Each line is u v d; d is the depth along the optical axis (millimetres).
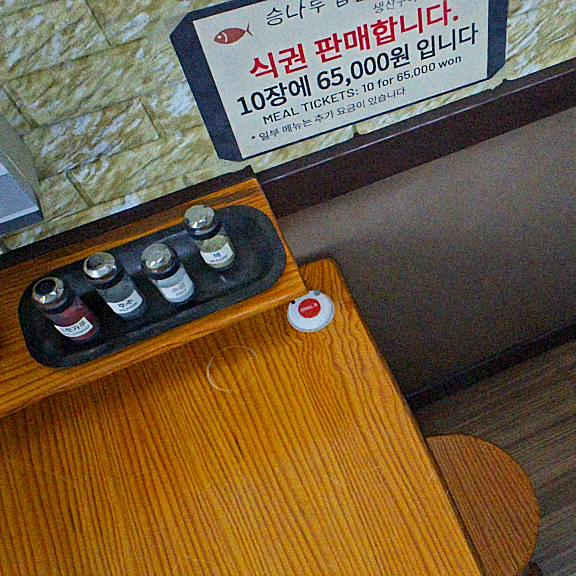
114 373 1133
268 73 945
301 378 1135
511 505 1357
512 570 1309
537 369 1960
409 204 1275
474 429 1888
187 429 1098
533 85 1151
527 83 1150
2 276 968
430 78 1071
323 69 978
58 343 921
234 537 1034
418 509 1055
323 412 1113
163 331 915
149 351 928
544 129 1279
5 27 769
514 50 1106
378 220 1271
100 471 1070
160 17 832
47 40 796
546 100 1191
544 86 1164
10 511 1044
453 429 1887
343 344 1161
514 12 1050
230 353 1151
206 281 967
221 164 1026
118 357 923
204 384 1129
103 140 920
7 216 802
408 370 1744
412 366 1737
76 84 849
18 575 1008
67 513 1044
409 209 1285
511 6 1041
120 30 823
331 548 1030
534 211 1460
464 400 1920
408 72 1045
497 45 1079
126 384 1126
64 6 779
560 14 1091
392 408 1118
